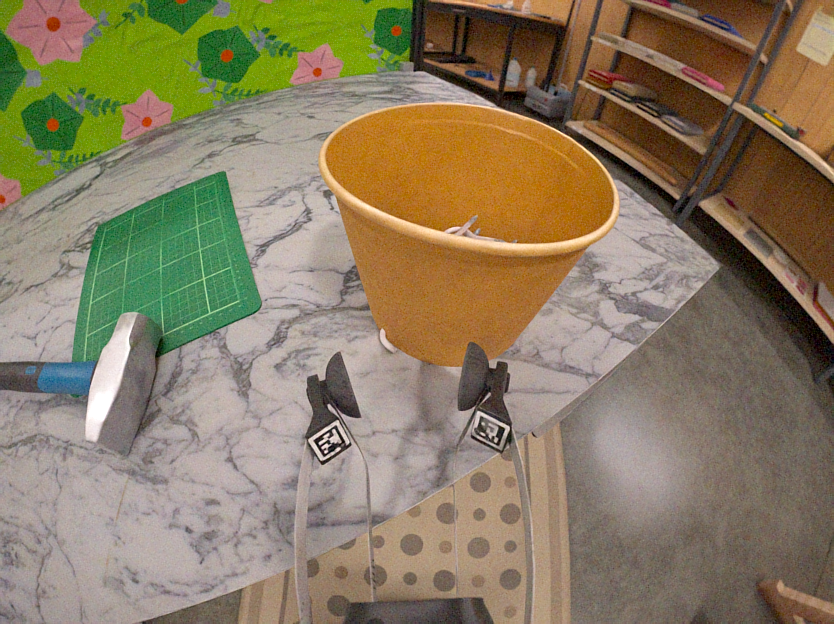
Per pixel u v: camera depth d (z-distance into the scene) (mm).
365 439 222
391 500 199
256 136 491
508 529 816
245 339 260
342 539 182
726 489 864
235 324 268
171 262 303
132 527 159
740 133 1540
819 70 865
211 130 519
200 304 274
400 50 732
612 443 980
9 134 316
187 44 458
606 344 284
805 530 716
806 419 1027
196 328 259
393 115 225
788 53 971
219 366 243
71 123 405
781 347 1294
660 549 764
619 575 728
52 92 335
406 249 153
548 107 2467
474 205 301
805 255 1438
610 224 152
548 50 2554
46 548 127
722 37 1122
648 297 326
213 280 292
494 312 187
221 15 452
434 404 242
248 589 653
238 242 325
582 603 687
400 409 237
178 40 440
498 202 289
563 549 780
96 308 260
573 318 299
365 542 774
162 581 143
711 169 1397
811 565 625
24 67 264
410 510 836
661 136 2114
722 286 1523
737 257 1740
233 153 454
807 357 1269
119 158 474
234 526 176
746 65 1248
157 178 414
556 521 829
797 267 1393
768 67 1112
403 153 253
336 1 552
